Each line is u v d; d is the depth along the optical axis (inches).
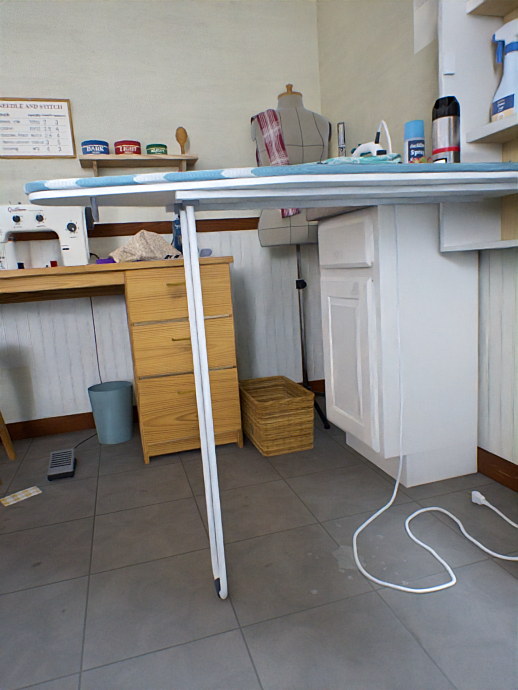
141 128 86.66
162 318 69.71
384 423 57.34
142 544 51.18
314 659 34.85
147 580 45.12
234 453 74.43
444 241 52.56
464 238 53.22
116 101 84.91
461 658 34.06
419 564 44.71
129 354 91.53
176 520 55.62
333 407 69.19
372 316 56.10
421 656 34.46
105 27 82.84
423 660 34.11
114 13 82.93
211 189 33.77
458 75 50.30
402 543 48.15
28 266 84.56
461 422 60.59
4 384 86.09
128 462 73.78
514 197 52.12
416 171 35.43
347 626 37.76
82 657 36.51
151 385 70.59
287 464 69.00
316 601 40.78
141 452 77.53
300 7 91.63
